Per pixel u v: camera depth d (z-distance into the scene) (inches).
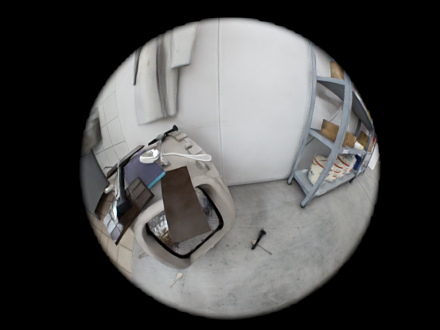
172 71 11.12
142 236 5.46
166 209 6.68
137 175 7.68
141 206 6.11
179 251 9.40
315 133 19.27
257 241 19.30
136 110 12.23
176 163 10.40
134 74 7.08
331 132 15.35
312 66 10.70
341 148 13.42
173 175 9.14
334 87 9.99
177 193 7.85
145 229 6.42
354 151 14.86
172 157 10.60
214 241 15.98
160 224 8.18
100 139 14.05
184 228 5.95
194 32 5.12
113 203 4.21
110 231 3.33
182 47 7.26
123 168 7.30
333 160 14.87
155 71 8.93
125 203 4.89
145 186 7.17
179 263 8.27
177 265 7.60
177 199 7.47
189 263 10.86
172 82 12.69
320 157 24.45
